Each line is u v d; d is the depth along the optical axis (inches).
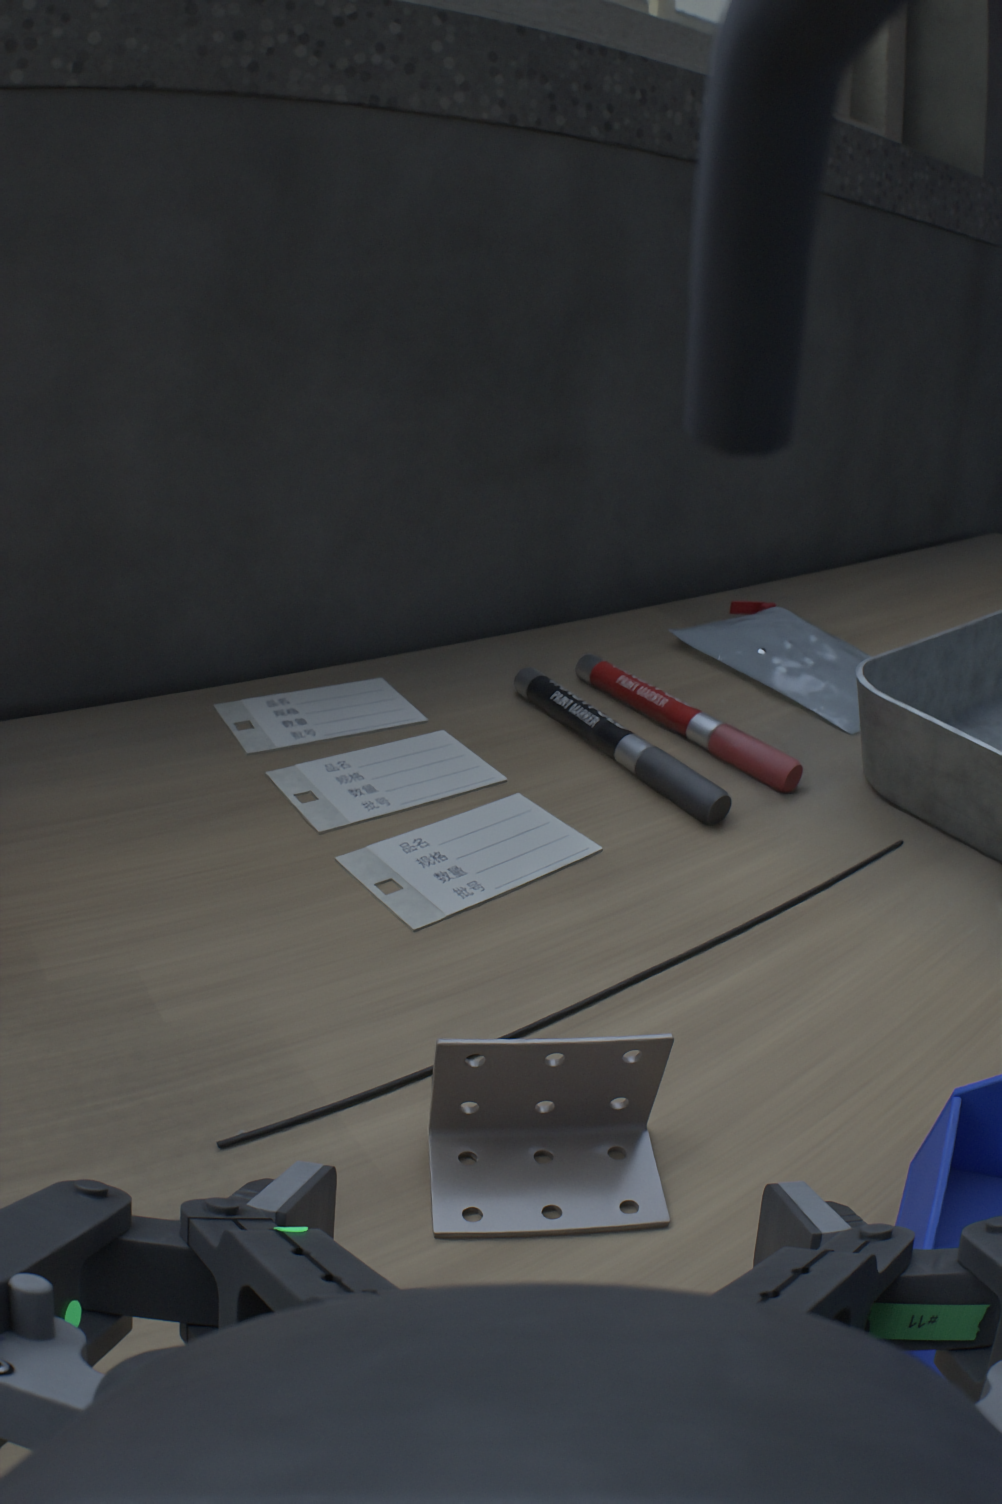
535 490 23.30
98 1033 10.03
